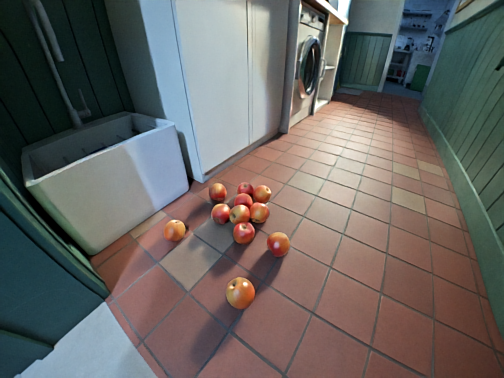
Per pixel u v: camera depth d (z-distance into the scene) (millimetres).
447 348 331
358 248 583
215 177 940
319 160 1055
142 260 569
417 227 636
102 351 364
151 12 520
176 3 460
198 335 406
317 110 1900
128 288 496
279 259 566
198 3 511
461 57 1088
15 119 561
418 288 459
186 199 806
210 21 574
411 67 3720
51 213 435
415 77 3601
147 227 680
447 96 1245
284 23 918
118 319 426
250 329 416
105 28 694
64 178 431
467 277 458
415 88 3717
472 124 797
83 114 710
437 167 984
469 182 697
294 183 882
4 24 444
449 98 1195
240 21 677
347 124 1572
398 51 4188
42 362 326
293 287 494
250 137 1062
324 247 594
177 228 592
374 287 477
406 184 854
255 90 936
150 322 426
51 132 686
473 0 1075
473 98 832
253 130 1061
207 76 660
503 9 748
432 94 1676
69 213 468
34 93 587
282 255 545
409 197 774
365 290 472
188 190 861
